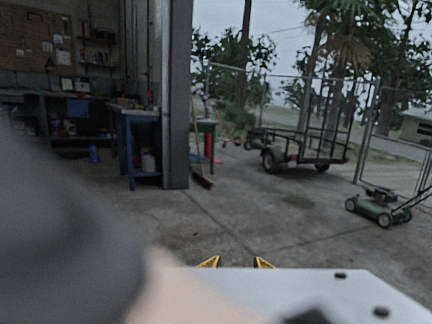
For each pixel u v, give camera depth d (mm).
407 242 3103
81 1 3865
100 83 4540
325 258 2436
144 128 3899
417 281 2351
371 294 108
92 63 4203
